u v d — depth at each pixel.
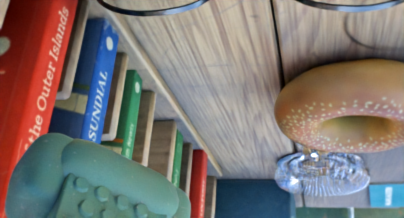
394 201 0.557
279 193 0.506
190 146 0.400
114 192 0.086
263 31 0.255
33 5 0.186
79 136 0.210
